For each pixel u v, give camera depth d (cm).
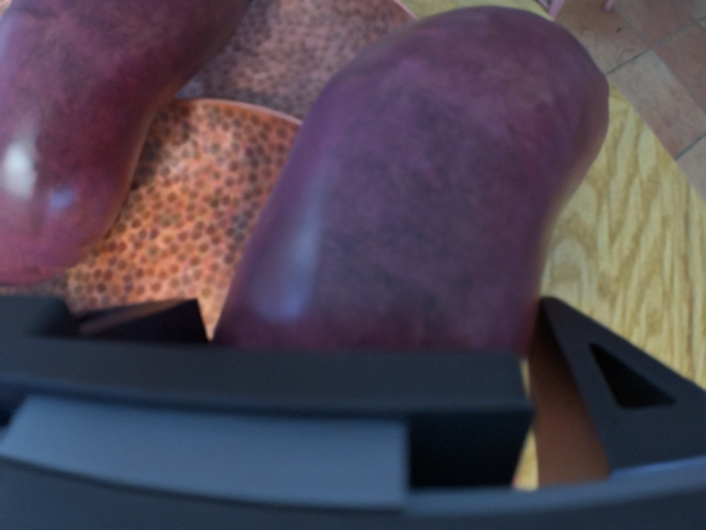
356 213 7.5
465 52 8.3
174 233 17.1
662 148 18.8
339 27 19.1
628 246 17.8
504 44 8.6
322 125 8.8
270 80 19.1
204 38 14.3
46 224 12.1
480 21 9.0
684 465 5.6
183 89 19.1
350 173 7.8
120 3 11.1
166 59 13.0
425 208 7.4
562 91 8.8
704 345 16.8
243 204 17.4
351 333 7.3
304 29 19.5
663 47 125.4
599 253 17.7
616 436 6.1
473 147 7.7
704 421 6.0
